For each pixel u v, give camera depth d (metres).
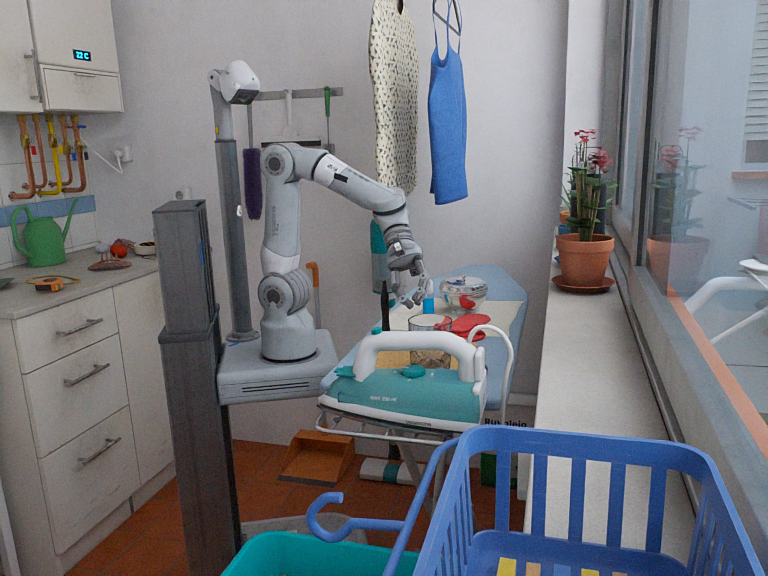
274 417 2.728
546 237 2.205
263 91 2.376
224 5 2.337
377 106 1.682
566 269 1.226
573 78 1.964
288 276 1.400
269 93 2.367
